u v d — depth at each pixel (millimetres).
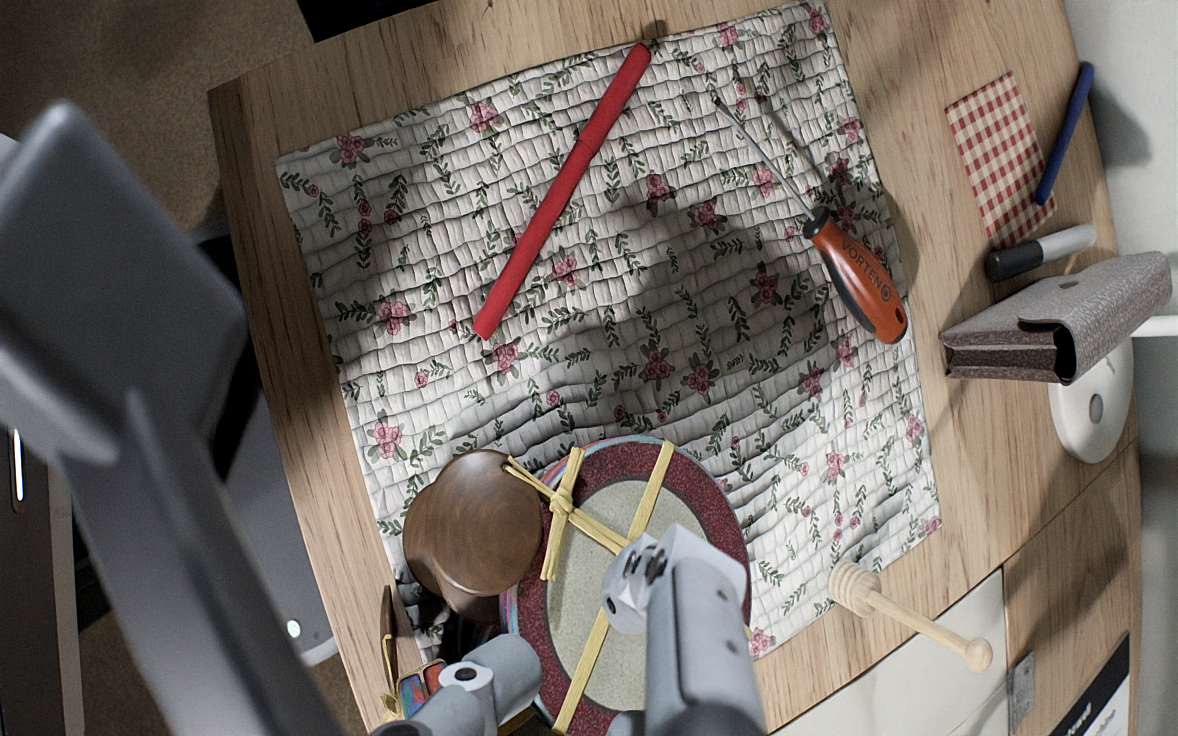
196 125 900
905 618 253
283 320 253
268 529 720
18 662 132
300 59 251
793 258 301
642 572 114
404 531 246
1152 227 334
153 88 879
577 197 278
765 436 300
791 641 307
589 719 202
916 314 320
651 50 284
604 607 145
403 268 263
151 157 883
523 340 274
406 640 266
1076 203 355
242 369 710
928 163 321
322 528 258
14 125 814
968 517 332
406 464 265
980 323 303
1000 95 335
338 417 259
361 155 258
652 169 285
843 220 308
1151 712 384
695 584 89
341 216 257
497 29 269
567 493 208
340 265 257
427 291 265
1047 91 348
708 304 292
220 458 705
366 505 262
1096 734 374
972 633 337
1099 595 371
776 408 301
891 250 315
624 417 284
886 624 320
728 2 293
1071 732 364
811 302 304
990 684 343
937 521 326
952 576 331
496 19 269
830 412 307
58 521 161
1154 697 380
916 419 320
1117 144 348
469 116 267
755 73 296
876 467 315
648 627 90
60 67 832
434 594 244
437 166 265
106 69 855
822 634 311
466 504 200
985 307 332
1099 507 367
